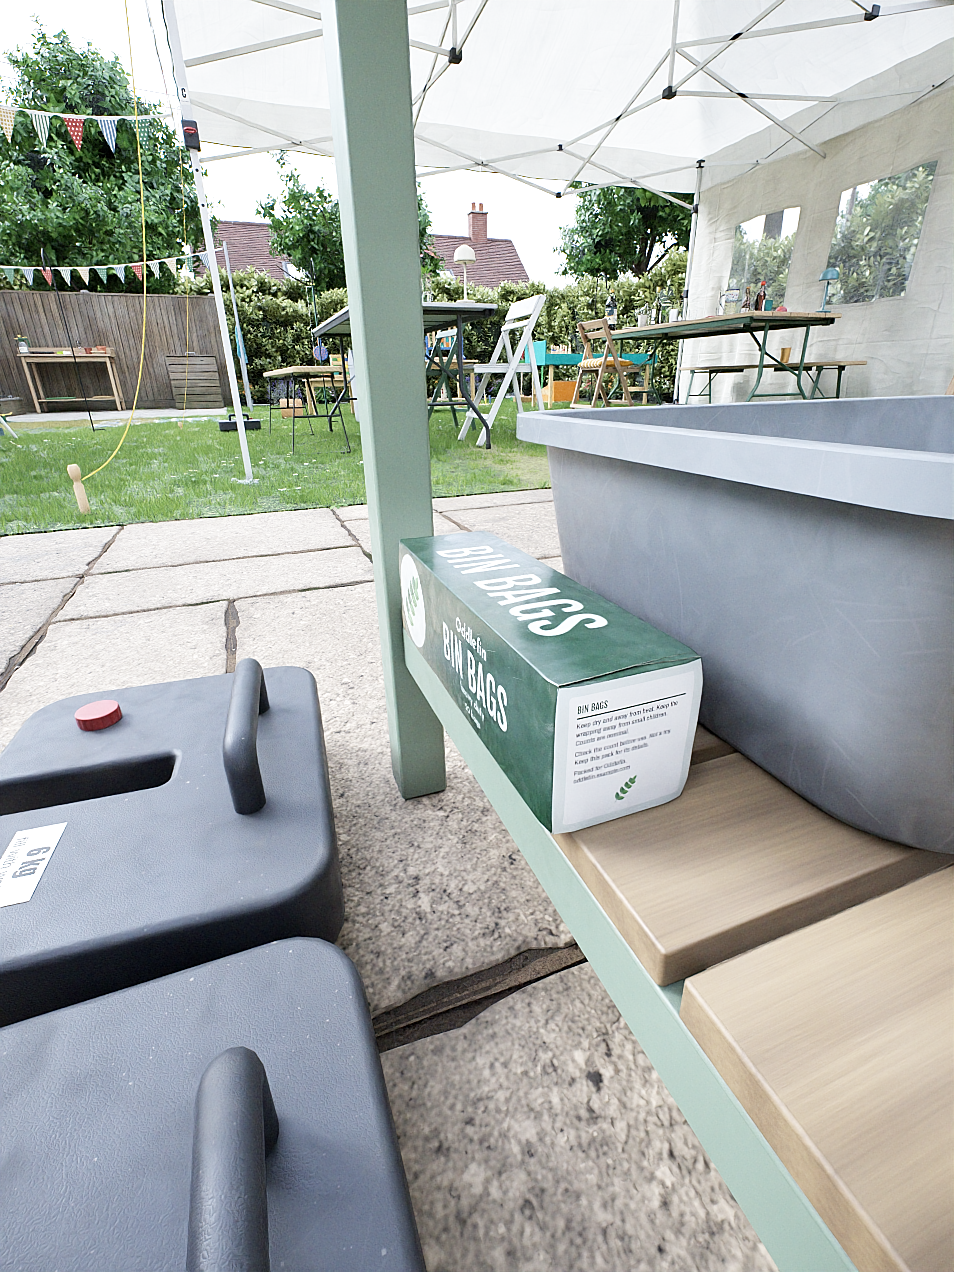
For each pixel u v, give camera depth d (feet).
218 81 13.442
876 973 0.595
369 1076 0.834
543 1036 1.186
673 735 0.785
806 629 0.731
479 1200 0.950
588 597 0.966
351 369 18.253
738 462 0.685
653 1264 0.878
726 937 0.651
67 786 1.533
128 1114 0.794
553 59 14.202
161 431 16.514
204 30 11.622
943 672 0.607
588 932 0.788
